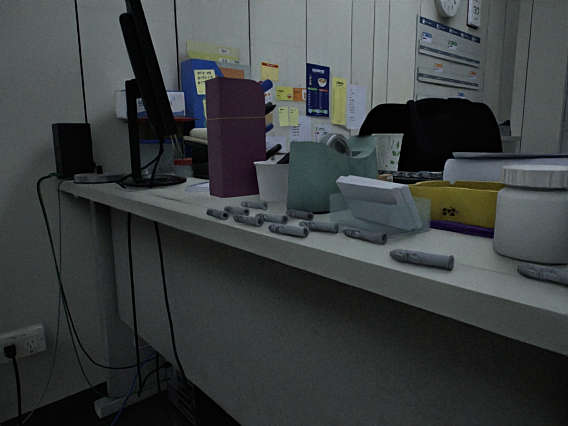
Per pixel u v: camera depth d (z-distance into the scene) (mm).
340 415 544
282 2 1580
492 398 386
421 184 516
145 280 1011
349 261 344
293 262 399
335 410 551
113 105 1202
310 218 495
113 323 1204
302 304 575
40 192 1035
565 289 265
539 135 3141
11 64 1024
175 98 1193
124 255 1104
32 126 1071
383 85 2083
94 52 1150
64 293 1173
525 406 364
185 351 886
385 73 2082
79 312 1207
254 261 651
